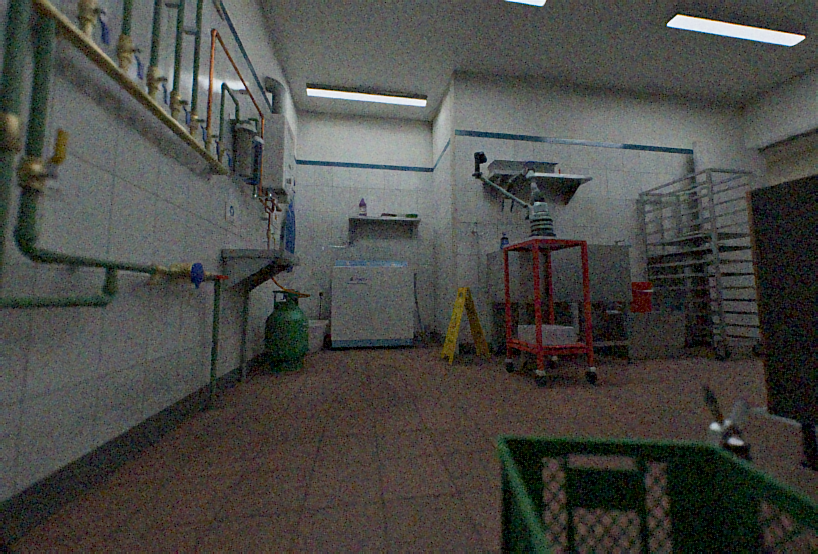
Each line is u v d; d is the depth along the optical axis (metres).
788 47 2.730
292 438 1.148
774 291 0.962
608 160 3.174
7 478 0.660
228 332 1.755
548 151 3.068
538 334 1.786
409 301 3.114
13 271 0.668
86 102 0.841
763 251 0.988
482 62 2.883
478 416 1.344
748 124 3.461
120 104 0.959
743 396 1.581
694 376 1.969
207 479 0.894
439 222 3.466
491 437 1.145
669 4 2.317
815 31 2.565
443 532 0.688
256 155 1.918
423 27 2.502
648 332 2.512
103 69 0.829
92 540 0.672
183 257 1.306
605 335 2.740
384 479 0.888
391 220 3.459
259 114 2.229
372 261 3.501
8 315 0.659
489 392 1.673
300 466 0.959
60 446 0.776
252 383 1.876
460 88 2.970
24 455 0.693
